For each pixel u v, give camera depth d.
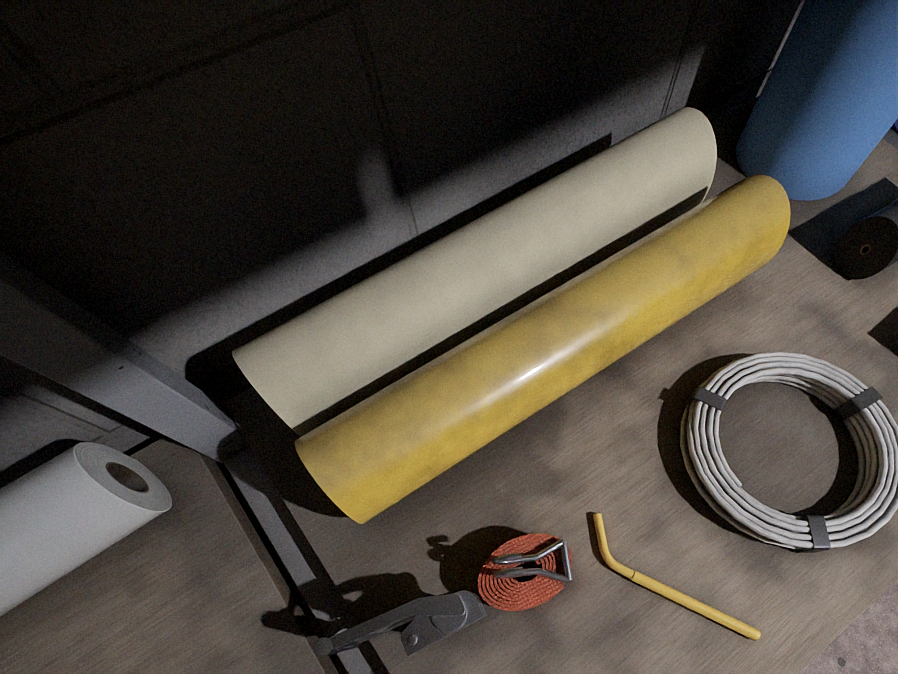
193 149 0.290
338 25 0.285
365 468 0.323
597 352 0.380
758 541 0.405
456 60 0.346
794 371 0.431
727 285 0.435
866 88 0.424
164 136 0.276
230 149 0.303
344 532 0.402
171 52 0.250
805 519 0.390
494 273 0.380
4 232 0.267
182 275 0.348
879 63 0.406
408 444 0.330
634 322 0.383
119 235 0.303
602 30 0.402
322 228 0.389
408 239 0.456
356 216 0.400
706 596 0.389
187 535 0.399
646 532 0.406
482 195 0.469
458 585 0.389
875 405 0.419
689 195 0.453
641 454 0.431
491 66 0.367
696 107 0.569
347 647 0.345
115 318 0.343
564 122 0.459
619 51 0.431
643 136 0.415
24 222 0.269
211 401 0.418
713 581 0.393
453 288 0.369
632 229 0.437
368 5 0.287
